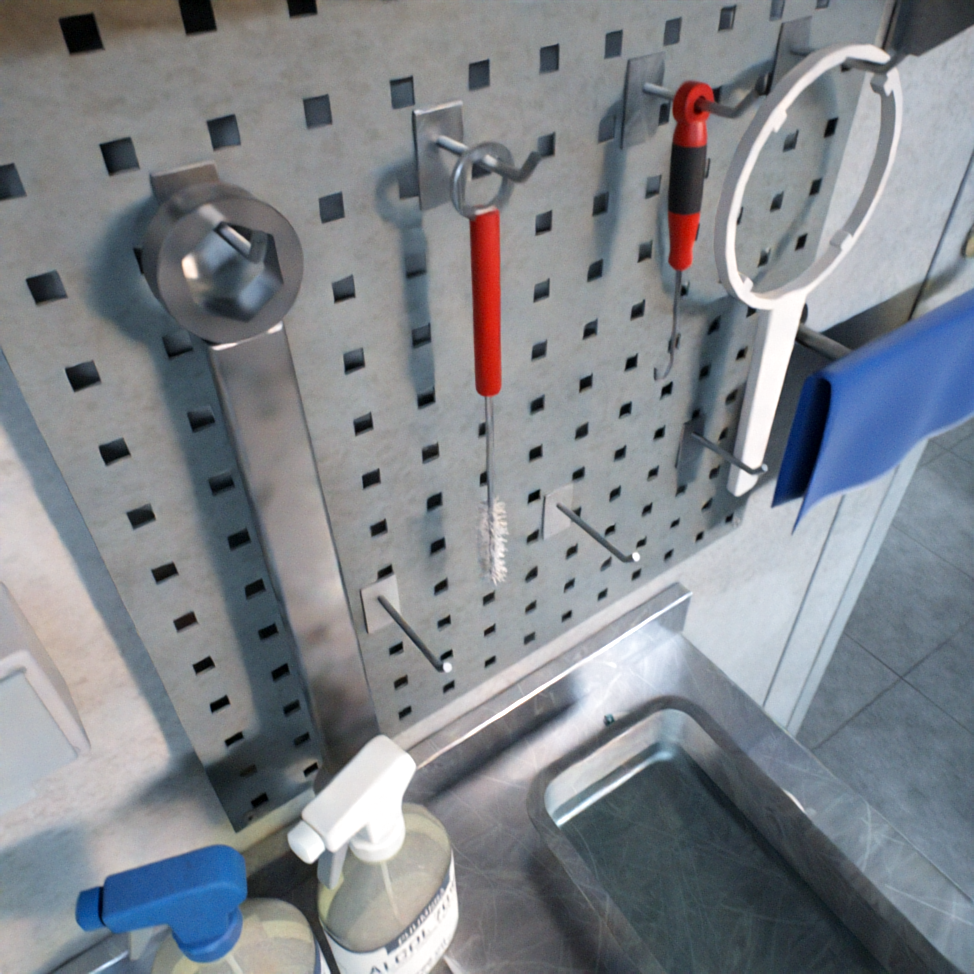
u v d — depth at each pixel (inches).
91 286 12.12
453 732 27.14
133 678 17.99
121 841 20.82
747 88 17.97
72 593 15.83
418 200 14.61
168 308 11.64
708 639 37.49
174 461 14.62
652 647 32.11
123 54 10.74
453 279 16.07
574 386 20.17
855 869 23.76
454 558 21.18
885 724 70.33
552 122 15.39
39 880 19.81
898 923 22.70
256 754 20.82
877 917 22.97
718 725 27.12
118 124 11.15
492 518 18.62
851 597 46.81
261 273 12.91
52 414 12.84
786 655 46.13
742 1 16.50
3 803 14.90
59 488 14.46
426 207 14.70
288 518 15.08
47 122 10.66
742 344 23.68
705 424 24.97
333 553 16.23
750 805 26.18
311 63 12.21
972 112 25.62
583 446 21.81
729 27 17.74
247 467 14.00
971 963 24.33
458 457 19.08
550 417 20.29
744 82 17.81
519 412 19.48
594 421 21.48
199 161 12.04
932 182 26.56
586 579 25.94
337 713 18.98
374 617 20.43
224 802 21.15
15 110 10.39
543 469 21.32
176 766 20.47
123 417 13.57
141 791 20.21
